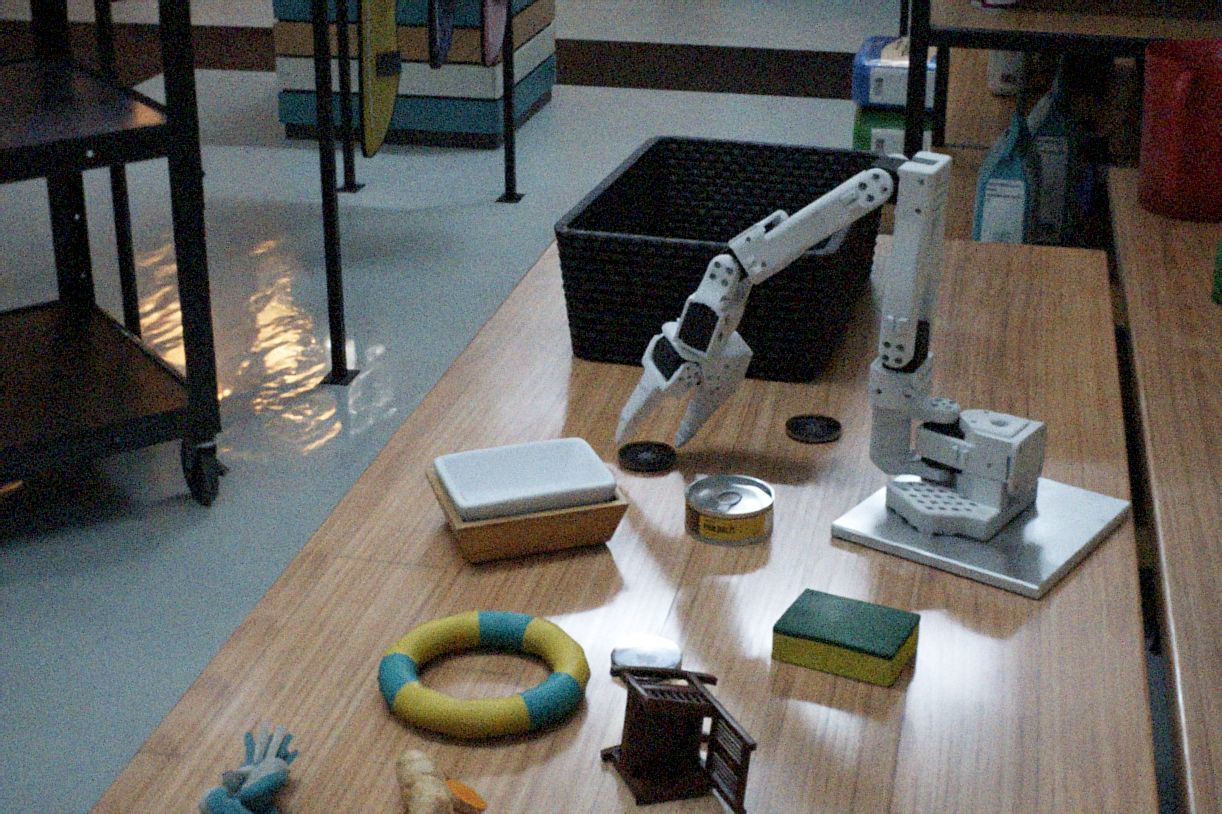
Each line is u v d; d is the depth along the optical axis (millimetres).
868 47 4606
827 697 1103
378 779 1022
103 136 2781
